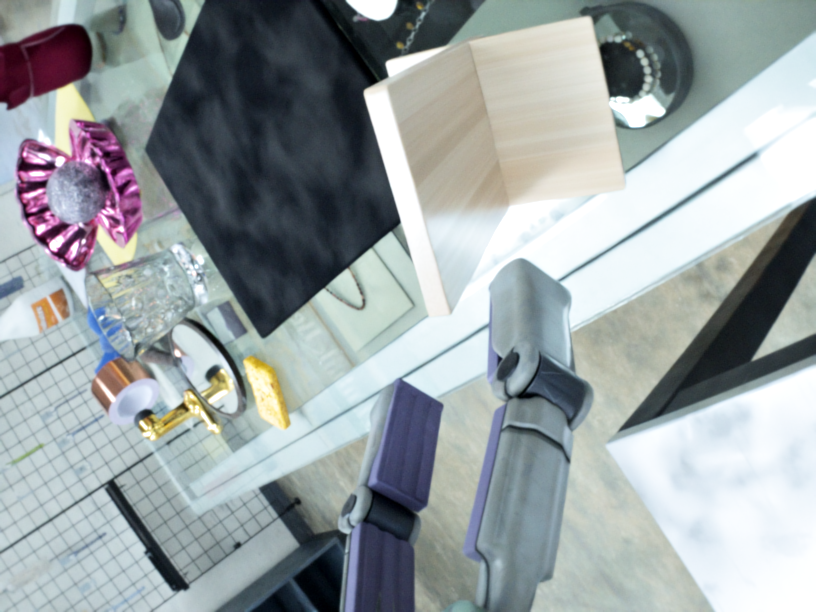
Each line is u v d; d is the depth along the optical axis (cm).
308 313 252.4
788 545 39.3
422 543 275.6
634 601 197.4
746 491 40.2
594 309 36.6
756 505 40.1
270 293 57.0
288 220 50.0
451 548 260.8
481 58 29.3
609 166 29.6
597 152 29.5
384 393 18.6
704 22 64.9
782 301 58.7
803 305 120.7
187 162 57.0
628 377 161.4
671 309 144.1
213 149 53.0
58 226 69.9
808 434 35.2
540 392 12.6
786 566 40.1
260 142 48.0
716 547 44.1
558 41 27.9
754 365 40.9
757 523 40.6
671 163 29.5
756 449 38.4
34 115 383.9
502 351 13.8
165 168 60.6
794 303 122.0
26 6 323.5
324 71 39.9
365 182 42.1
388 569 14.5
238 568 332.9
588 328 163.6
